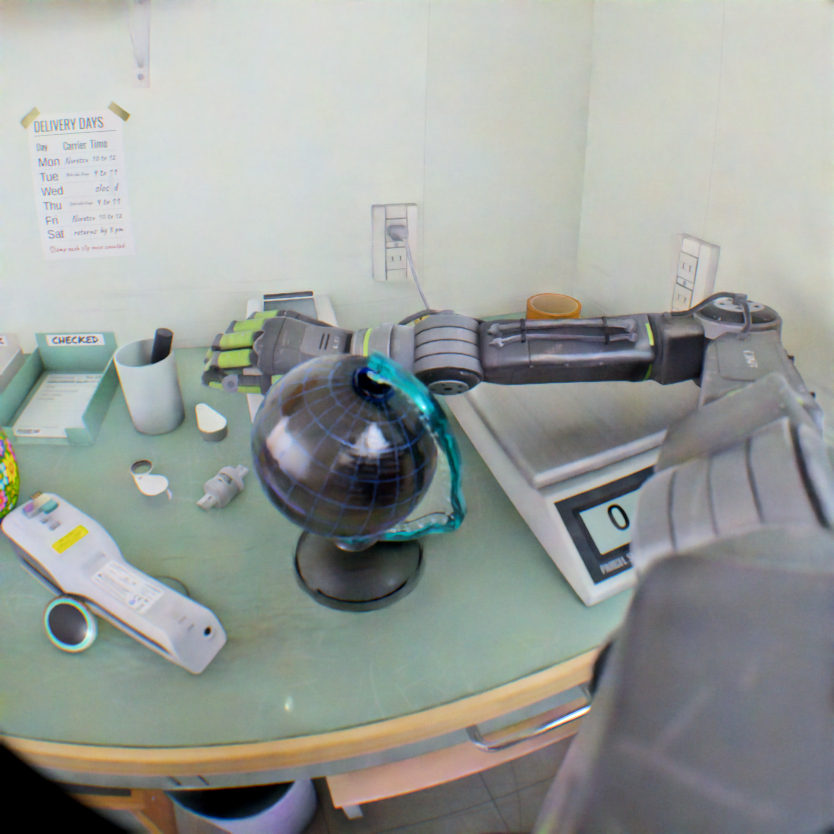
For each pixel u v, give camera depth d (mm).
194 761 170
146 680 217
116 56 591
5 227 560
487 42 801
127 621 235
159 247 663
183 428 512
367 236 787
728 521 167
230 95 667
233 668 249
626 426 455
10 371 492
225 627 282
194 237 682
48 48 548
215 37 642
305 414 300
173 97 635
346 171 755
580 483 403
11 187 557
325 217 755
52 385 525
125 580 263
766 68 547
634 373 466
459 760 528
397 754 279
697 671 79
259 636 281
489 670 276
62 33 552
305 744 203
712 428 239
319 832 433
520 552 393
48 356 553
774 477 168
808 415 247
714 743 60
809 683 69
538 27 830
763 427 211
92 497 374
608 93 842
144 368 471
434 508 444
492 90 820
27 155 560
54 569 245
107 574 263
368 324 816
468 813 507
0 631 200
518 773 593
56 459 408
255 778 230
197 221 680
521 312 908
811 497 157
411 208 782
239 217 704
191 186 668
